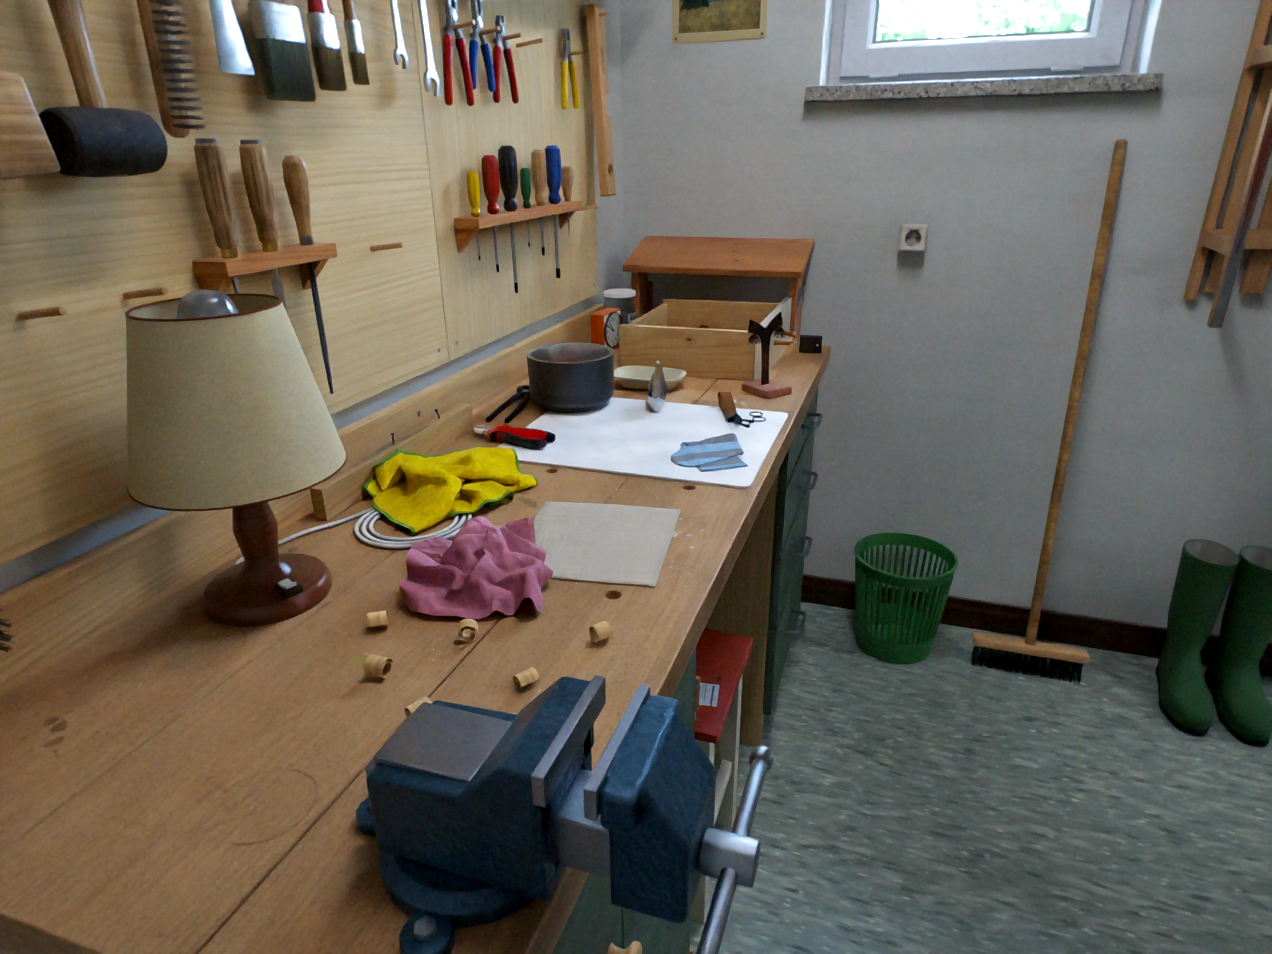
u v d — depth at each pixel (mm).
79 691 747
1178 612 2000
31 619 779
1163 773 1807
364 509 1116
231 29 865
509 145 1549
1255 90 1701
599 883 697
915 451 2230
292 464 780
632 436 1367
